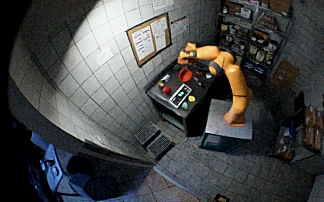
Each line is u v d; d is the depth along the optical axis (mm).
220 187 1349
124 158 827
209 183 1401
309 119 984
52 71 359
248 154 1646
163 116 1859
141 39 969
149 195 1242
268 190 1175
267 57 2235
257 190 1223
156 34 1093
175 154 1703
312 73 1742
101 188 875
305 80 2010
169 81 1339
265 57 2266
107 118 999
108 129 1054
